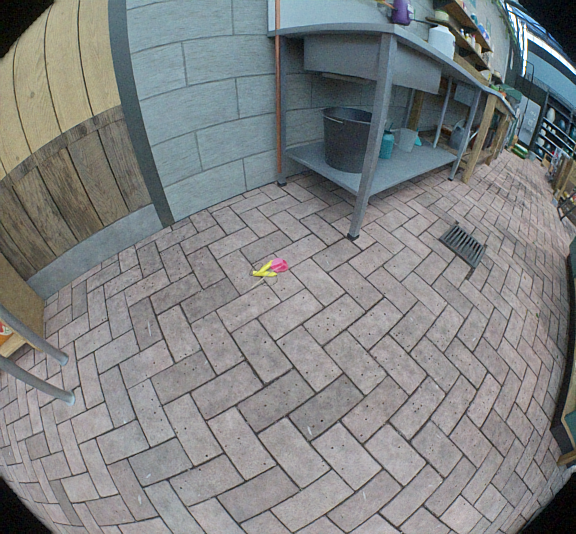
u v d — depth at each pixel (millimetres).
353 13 699
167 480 408
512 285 831
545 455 246
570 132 2242
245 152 1081
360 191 828
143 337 701
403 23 760
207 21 507
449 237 1053
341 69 628
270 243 993
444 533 227
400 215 1144
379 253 958
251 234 1028
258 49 714
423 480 393
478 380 572
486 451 395
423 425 515
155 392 585
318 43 612
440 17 747
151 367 635
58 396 437
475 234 1074
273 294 829
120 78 496
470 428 468
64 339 650
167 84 633
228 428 536
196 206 1117
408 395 584
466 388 563
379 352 683
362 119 957
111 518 249
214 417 555
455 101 1913
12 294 495
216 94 784
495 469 333
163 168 875
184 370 641
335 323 755
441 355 655
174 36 494
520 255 977
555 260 959
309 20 669
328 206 1169
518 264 930
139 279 866
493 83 2299
